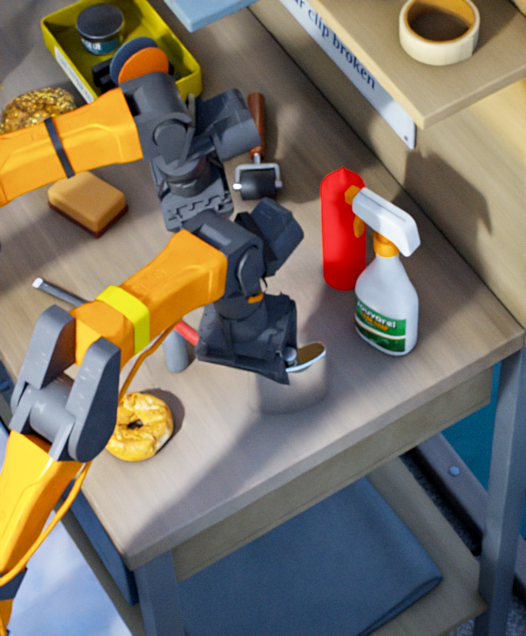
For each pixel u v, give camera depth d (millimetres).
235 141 1941
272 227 1870
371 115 2290
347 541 2761
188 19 1376
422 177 2229
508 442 2359
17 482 1701
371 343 2134
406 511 2813
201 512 2008
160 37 2475
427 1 1811
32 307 2201
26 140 1863
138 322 1698
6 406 2975
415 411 2231
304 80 2423
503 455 2394
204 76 2437
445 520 2800
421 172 2225
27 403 1697
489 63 1777
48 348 1677
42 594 1919
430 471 3010
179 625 2173
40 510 1717
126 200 2303
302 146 2347
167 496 2023
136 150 1887
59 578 1930
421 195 2256
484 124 2009
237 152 1953
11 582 1731
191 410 2095
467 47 1770
